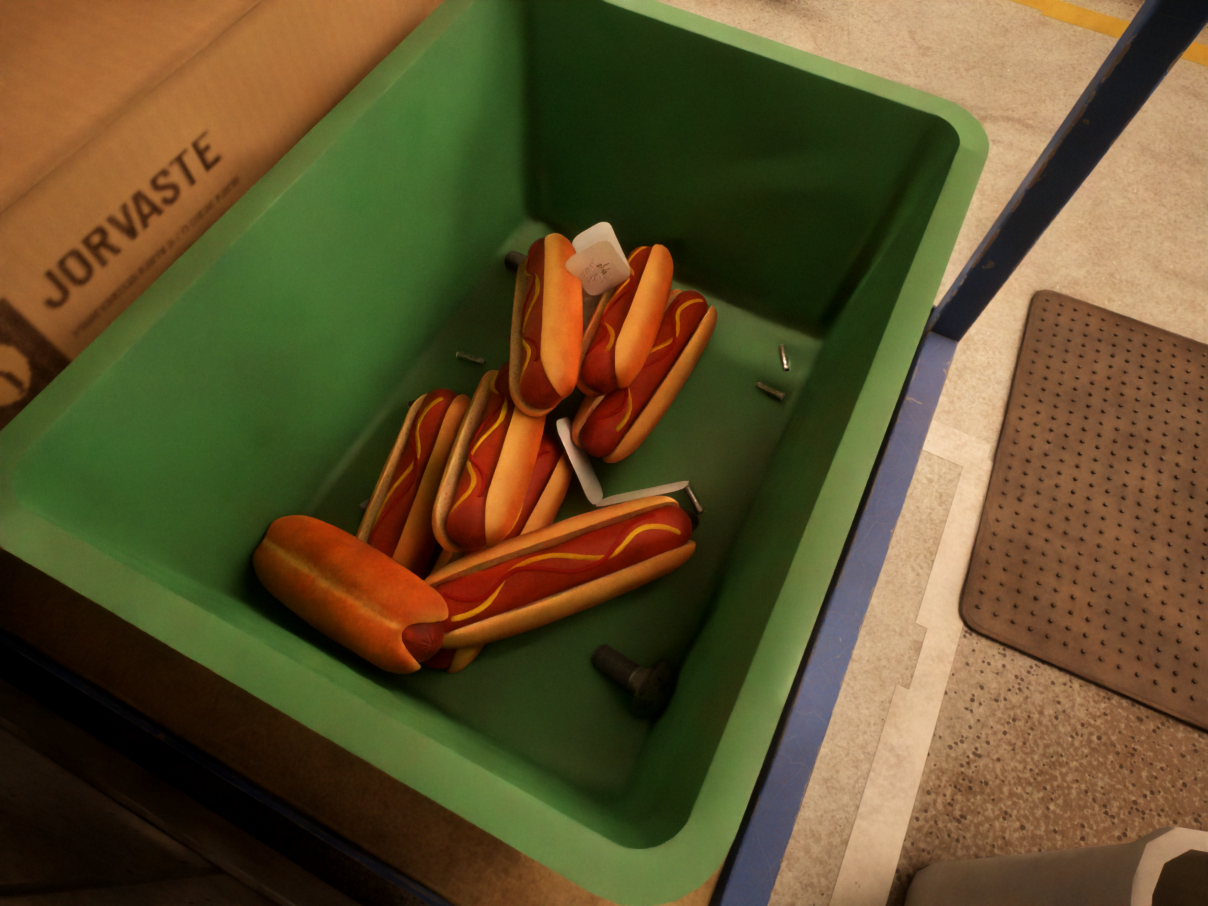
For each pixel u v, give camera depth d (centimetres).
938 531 73.2
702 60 41.9
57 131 29.4
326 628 35.7
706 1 111.8
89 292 32.4
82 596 45.2
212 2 33.6
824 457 30.7
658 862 22.3
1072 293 88.0
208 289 32.4
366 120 37.3
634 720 39.9
